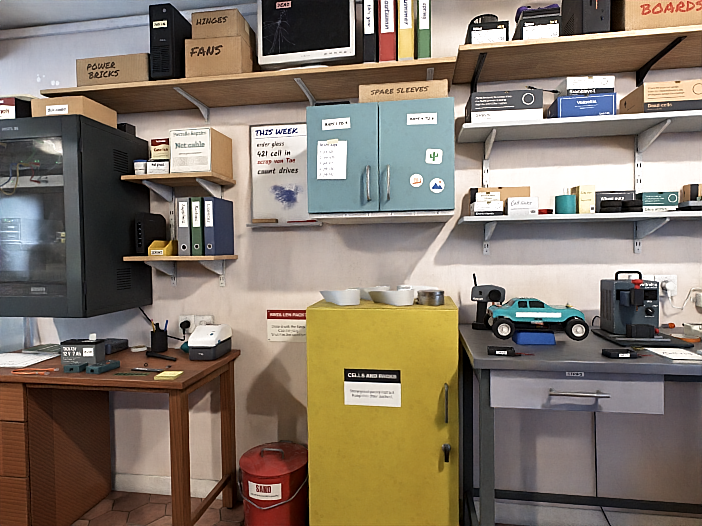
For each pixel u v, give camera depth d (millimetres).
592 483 1792
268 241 1980
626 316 1492
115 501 2043
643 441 1756
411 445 1473
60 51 2117
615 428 1771
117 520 1897
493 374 1265
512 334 1372
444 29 1827
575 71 1708
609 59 1602
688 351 1276
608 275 1756
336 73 1628
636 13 1436
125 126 1960
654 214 1495
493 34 1523
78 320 2149
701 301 1670
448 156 1435
